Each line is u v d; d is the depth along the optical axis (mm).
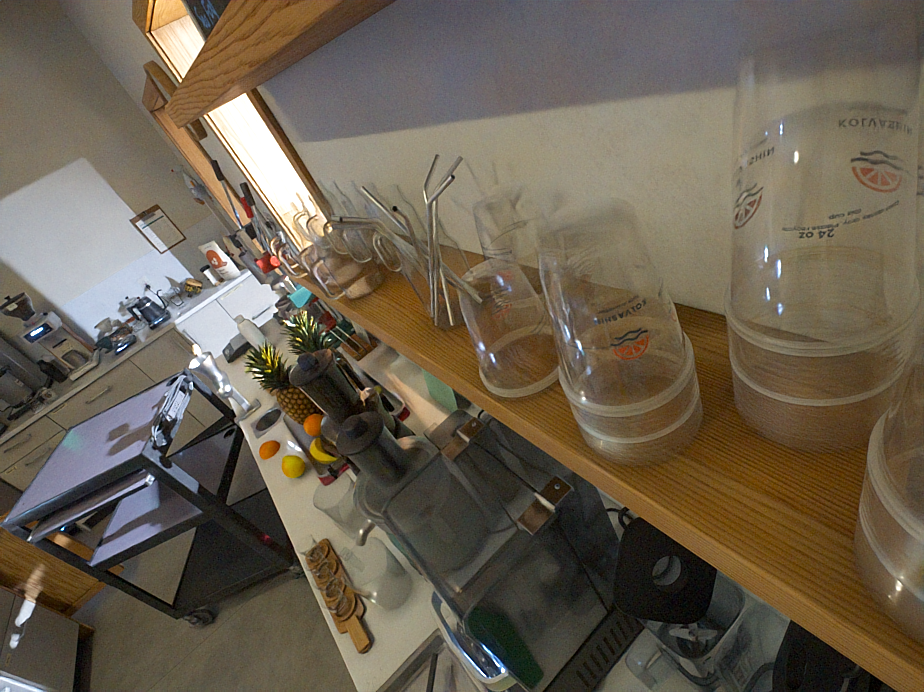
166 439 1858
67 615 2681
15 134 3072
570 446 398
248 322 2193
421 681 887
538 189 530
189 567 2476
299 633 2144
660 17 313
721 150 341
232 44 372
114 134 3355
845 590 253
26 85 3032
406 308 705
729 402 368
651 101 357
